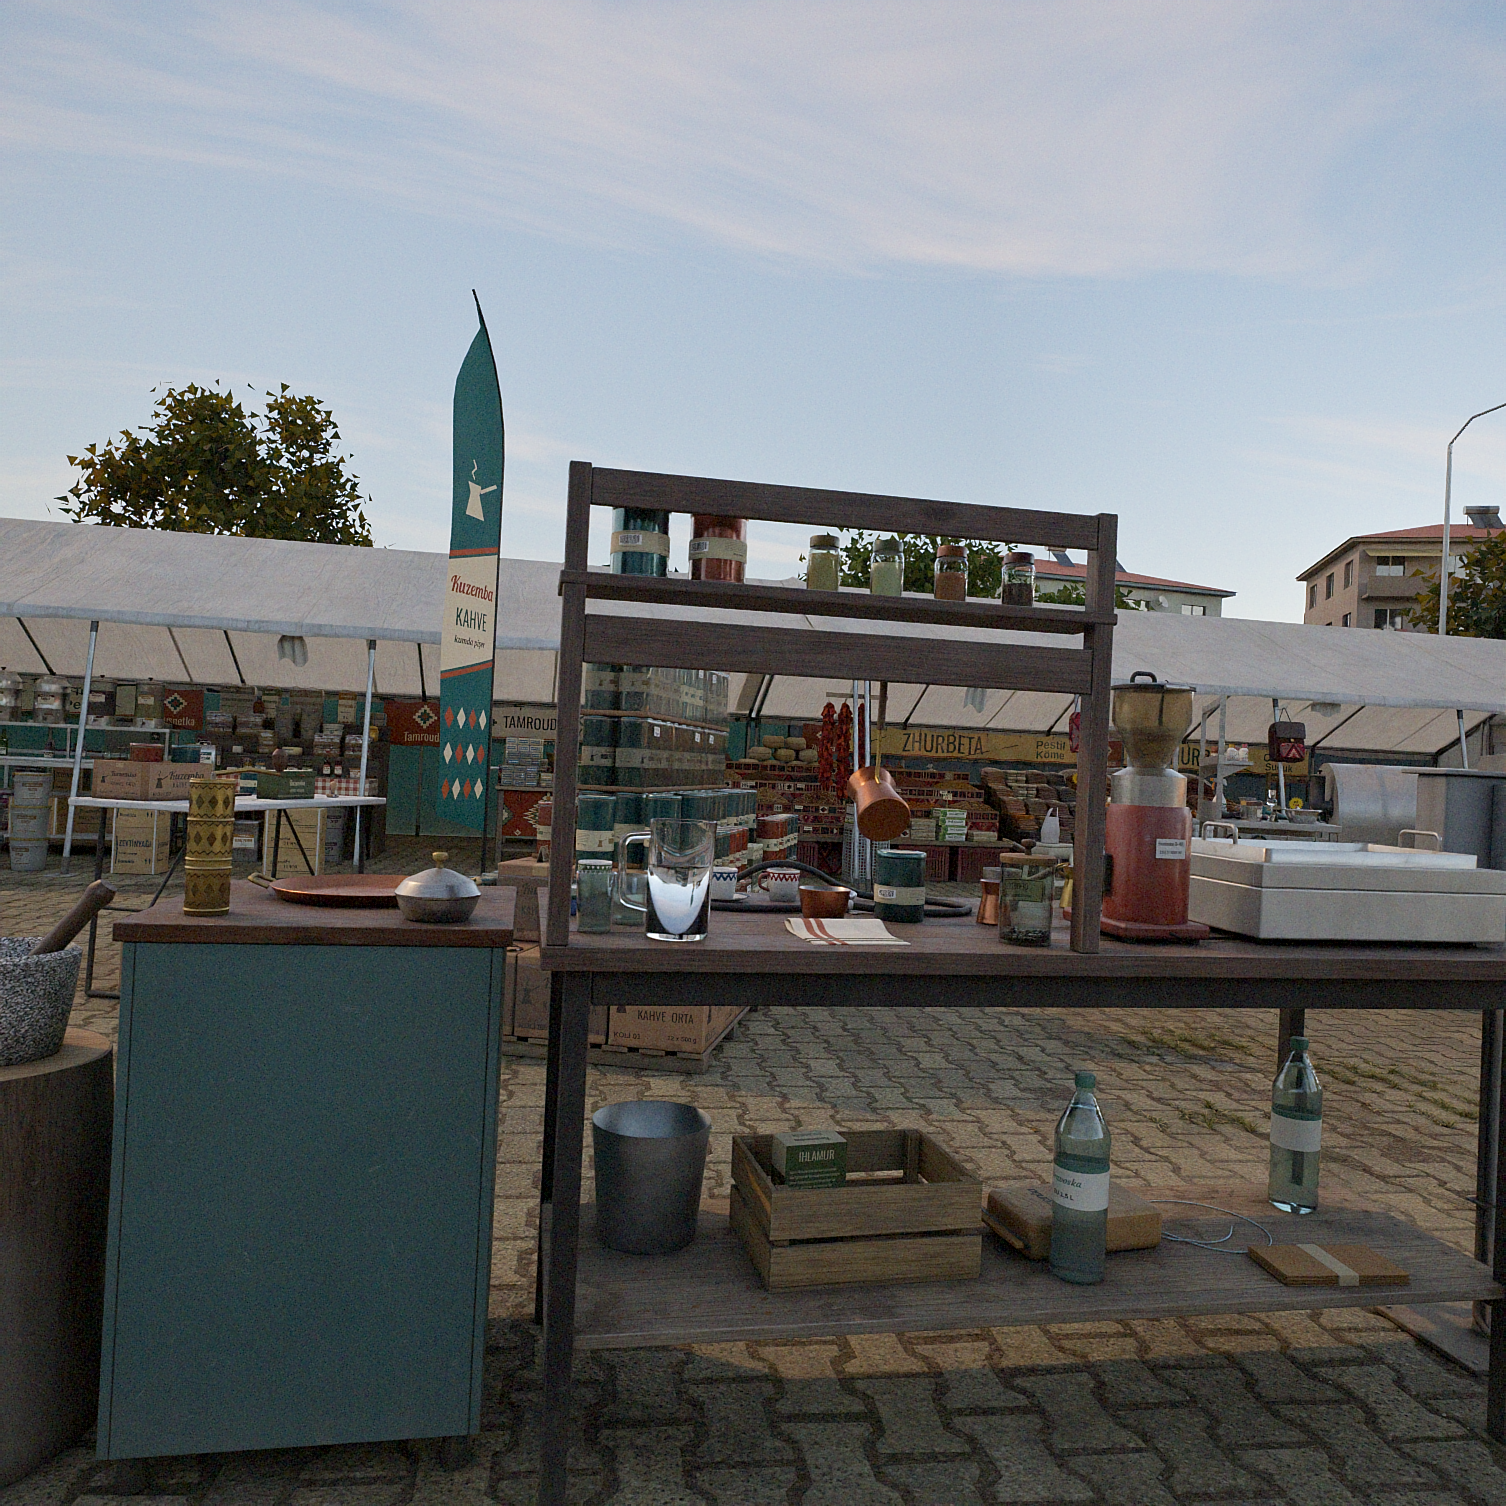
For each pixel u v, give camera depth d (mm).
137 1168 1510
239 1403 1535
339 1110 1561
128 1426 1508
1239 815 6062
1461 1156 3247
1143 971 1639
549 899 1474
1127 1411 1845
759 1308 1618
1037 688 1612
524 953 3843
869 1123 3287
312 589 9660
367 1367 1568
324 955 1557
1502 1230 1820
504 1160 2852
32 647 12171
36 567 9365
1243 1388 1934
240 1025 1535
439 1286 1587
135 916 1556
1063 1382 1924
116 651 12241
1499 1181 1830
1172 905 1757
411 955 1580
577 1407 1783
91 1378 1666
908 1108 3458
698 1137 1802
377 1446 1659
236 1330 1534
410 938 1575
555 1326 1503
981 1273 1767
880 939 1658
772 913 1907
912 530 1575
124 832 8378
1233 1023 4924
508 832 9987
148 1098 1513
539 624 9534
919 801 11548
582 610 1482
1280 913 1789
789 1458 1679
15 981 1593
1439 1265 1879
